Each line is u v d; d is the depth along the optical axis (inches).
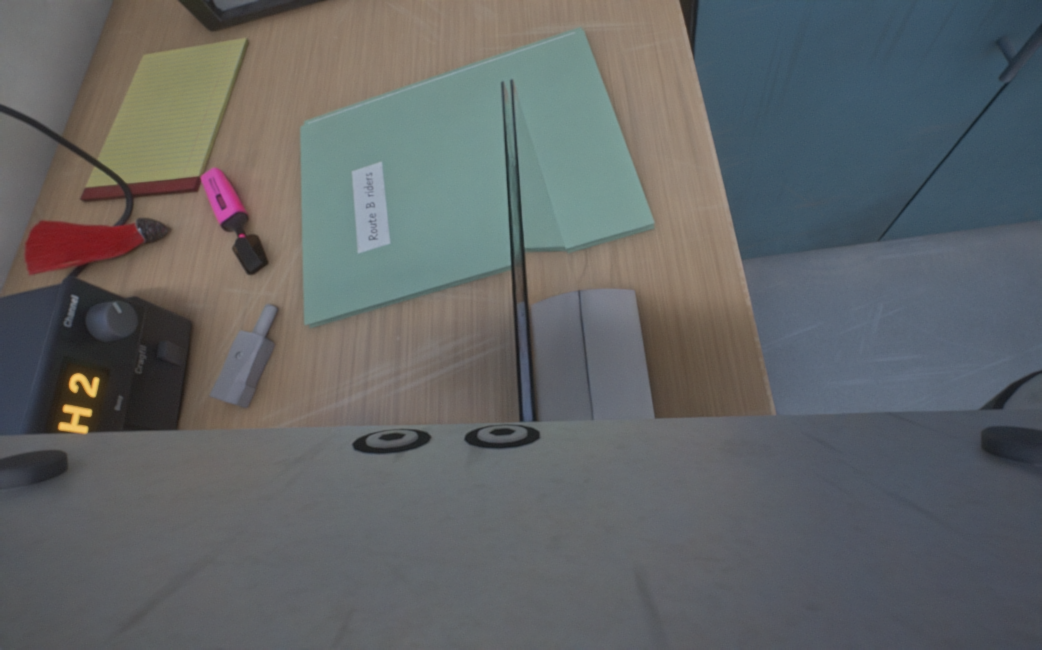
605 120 17.60
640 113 17.79
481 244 16.83
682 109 17.48
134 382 15.64
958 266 41.31
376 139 19.59
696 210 15.97
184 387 17.66
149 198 21.61
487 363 15.59
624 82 18.44
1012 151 30.51
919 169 31.73
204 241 20.00
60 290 13.74
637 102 17.99
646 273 15.56
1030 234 41.04
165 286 19.57
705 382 14.02
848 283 42.68
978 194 34.57
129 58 25.79
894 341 40.28
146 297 19.58
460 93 19.53
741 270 14.98
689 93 17.66
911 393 38.70
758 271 44.70
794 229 37.81
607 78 18.68
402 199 18.23
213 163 21.56
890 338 40.42
